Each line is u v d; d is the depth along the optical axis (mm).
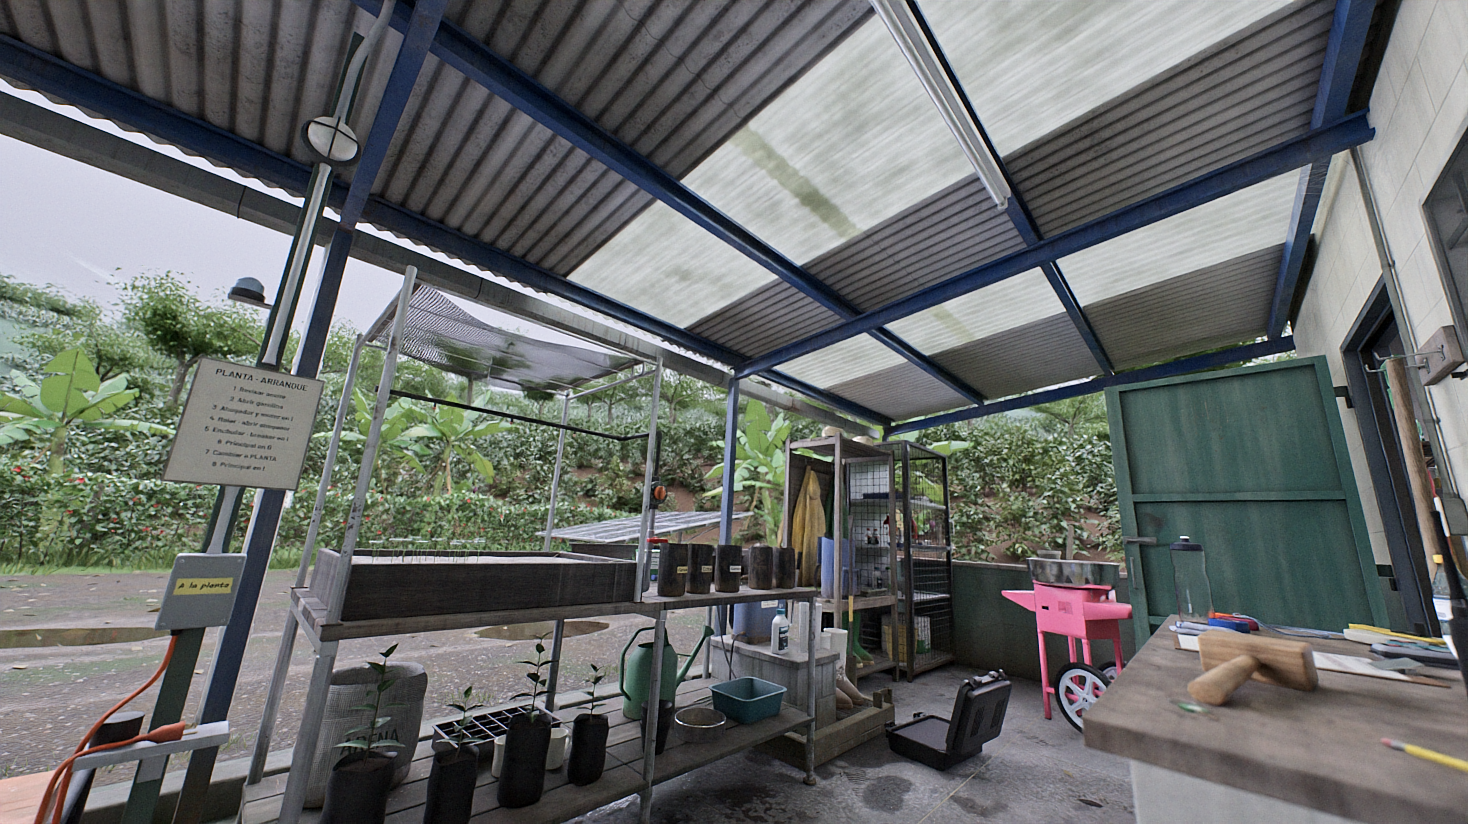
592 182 2033
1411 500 2107
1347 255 2050
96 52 1496
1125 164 1985
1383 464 2180
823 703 2501
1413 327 1579
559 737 1582
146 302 24093
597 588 1527
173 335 24598
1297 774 423
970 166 1977
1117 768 2400
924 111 1736
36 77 1457
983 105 1722
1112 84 1655
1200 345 3701
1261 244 2526
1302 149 1758
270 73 1570
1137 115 1778
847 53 1539
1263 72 1623
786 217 2240
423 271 2369
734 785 2042
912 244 2472
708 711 2016
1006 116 1768
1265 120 1812
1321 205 2250
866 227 2340
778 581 2266
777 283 2781
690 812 1828
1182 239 2464
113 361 31086
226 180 1905
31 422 8494
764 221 2284
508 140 1812
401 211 2147
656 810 1830
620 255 2483
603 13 1413
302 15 1402
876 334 3158
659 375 1761
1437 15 1192
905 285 2822
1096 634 2927
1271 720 552
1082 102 1715
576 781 1475
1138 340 3564
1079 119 1781
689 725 1832
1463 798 386
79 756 824
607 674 3505
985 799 2037
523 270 2532
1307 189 2000
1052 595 3117
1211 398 2642
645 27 1459
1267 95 1711
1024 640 4037
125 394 9693
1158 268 2698
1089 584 2931
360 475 1104
